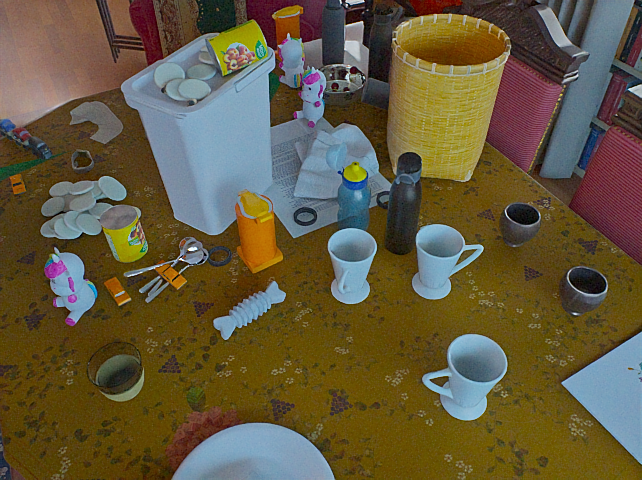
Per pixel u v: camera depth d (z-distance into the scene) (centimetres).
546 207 133.0
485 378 94.9
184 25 257.6
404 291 115.7
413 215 114.8
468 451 92.0
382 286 116.7
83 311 111.9
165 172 120.3
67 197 136.7
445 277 110.8
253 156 127.0
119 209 119.4
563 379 101.1
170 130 108.3
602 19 206.7
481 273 118.9
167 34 262.0
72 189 134.3
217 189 119.6
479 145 135.1
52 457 92.1
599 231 140.2
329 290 116.1
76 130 157.7
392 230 118.6
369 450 92.3
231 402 98.6
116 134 155.8
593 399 97.5
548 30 146.0
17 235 128.5
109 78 331.4
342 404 98.1
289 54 163.0
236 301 114.4
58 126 159.2
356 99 166.3
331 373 102.5
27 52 355.3
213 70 112.8
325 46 176.5
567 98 230.7
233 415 96.9
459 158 133.8
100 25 381.3
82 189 133.8
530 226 117.5
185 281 117.4
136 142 153.4
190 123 103.1
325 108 164.2
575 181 260.6
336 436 94.0
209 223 125.3
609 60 218.5
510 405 97.6
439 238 112.4
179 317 111.7
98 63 344.3
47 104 312.2
